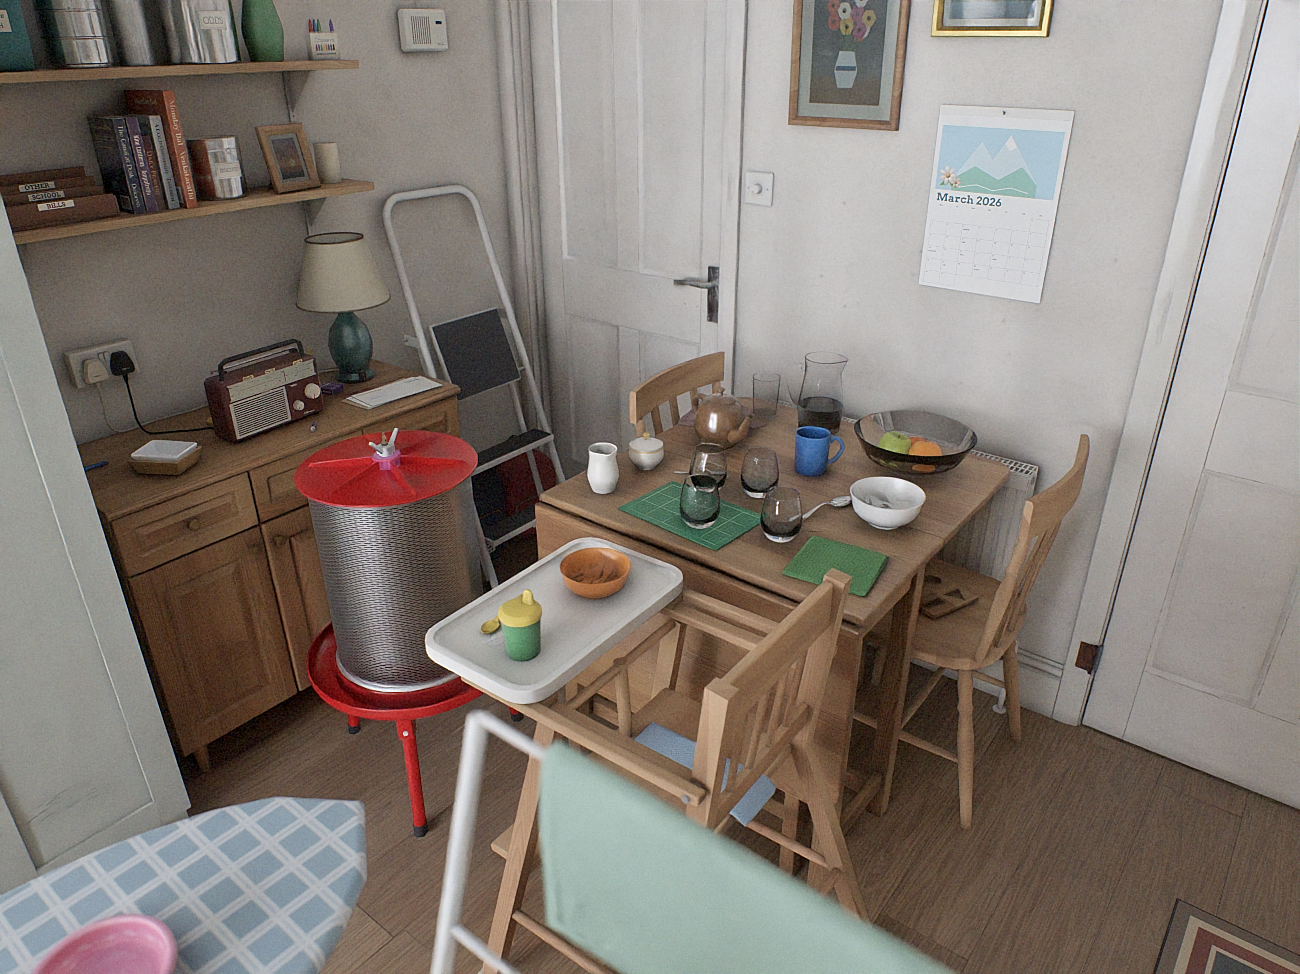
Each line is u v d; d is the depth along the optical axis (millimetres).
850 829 2116
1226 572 2061
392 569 1887
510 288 3171
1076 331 2077
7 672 1682
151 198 2010
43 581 1690
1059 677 2404
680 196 2709
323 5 2362
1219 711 2179
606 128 2792
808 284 2470
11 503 1610
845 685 1644
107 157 1980
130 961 821
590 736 1341
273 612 2250
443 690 2045
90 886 906
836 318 2453
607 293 3024
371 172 2614
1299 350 1821
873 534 1855
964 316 2230
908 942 1846
